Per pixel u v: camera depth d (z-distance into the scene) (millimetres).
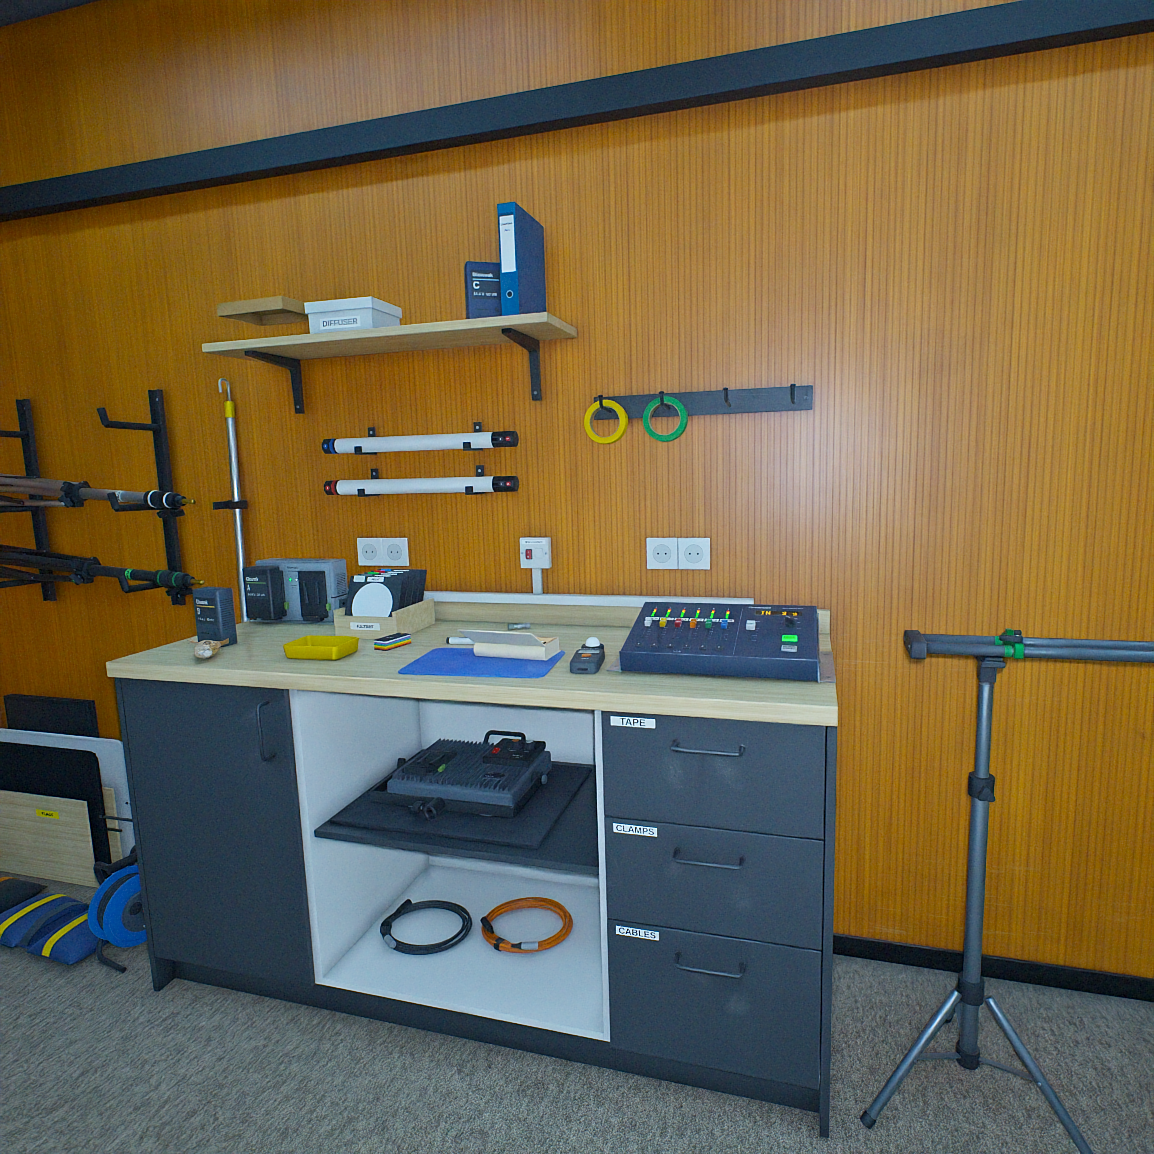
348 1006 1855
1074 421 1693
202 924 1879
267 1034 1800
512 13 1913
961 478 1776
